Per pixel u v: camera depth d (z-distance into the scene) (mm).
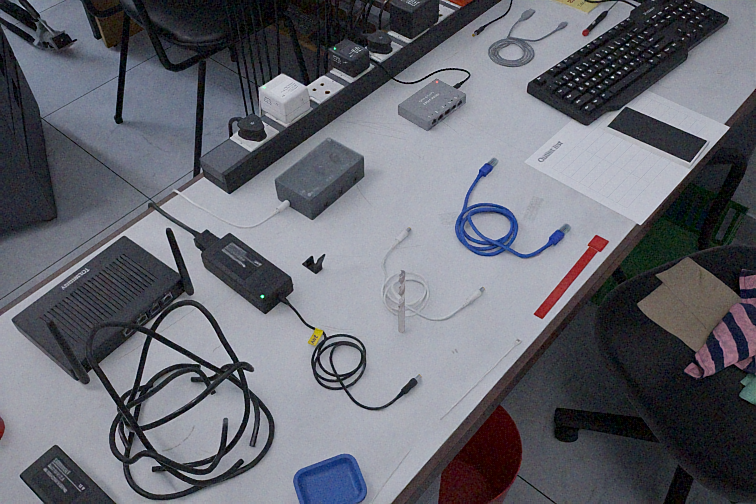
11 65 2206
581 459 1664
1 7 2872
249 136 1160
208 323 989
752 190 1969
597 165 1175
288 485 839
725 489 1171
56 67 2693
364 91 1288
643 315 1362
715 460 1181
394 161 1191
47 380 936
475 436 1571
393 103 1289
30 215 2091
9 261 2085
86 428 891
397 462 855
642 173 1161
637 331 1341
